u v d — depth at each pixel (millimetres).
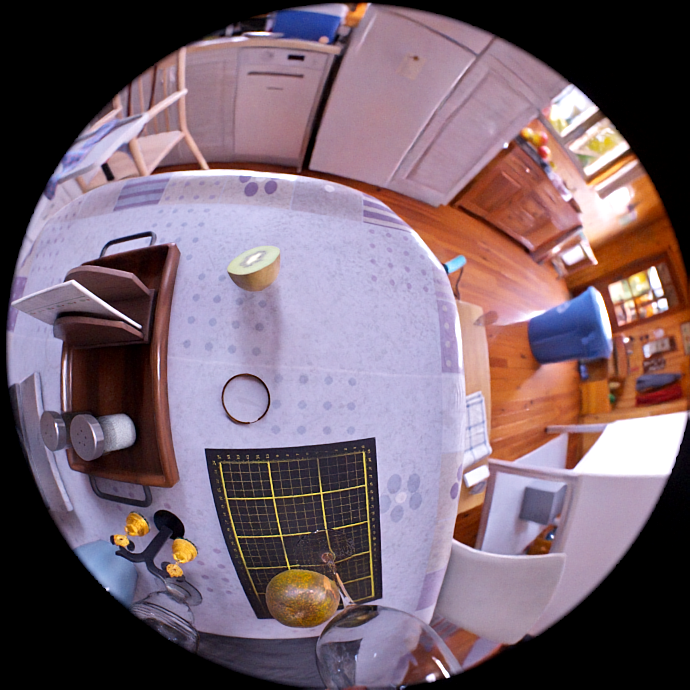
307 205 270
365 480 220
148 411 160
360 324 259
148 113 208
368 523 209
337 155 1064
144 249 169
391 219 305
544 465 1093
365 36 297
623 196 796
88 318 97
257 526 173
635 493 200
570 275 2433
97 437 87
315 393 228
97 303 94
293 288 243
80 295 76
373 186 1371
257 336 220
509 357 1446
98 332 118
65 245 128
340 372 240
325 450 215
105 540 86
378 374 253
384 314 272
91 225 153
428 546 220
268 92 593
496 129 696
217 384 198
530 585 233
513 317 1573
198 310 204
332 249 269
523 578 261
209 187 226
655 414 751
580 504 414
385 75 517
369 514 212
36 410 75
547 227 1493
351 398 238
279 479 194
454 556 466
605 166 689
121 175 323
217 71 370
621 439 539
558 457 1186
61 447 66
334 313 252
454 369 278
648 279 1072
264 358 218
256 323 223
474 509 1098
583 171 930
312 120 816
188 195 217
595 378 1987
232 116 688
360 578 186
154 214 198
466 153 940
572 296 2508
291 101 677
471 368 695
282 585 120
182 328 195
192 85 391
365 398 243
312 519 193
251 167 1101
